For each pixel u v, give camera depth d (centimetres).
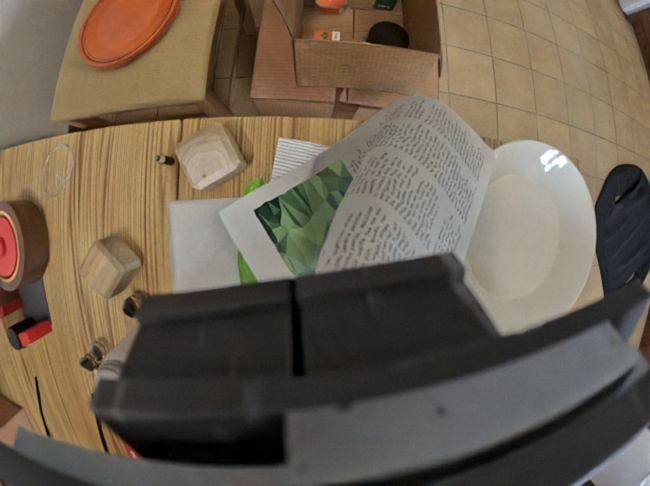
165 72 53.0
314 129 28.8
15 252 23.4
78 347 30.4
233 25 94.4
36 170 27.3
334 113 67.0
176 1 48.0
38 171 27.4
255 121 28.4
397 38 48.6
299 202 28.3
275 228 27.6
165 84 53.3
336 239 13.7
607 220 108.3
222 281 30.2
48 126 76.7
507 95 102.0
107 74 51.9
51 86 72.4
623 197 107.7
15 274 23.7
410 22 53.1
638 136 106.6
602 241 110.7
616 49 99.5
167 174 28.6
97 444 32.4
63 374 30.8
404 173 17.4
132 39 48.9
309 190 28.7
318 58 43.8
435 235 17.5
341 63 44.8
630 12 86.9
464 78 100.6
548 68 100.8
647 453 75.6
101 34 47.9
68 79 51.0
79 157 27.6
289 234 27.9
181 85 53.6
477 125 103.1
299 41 40.2
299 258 27.7
